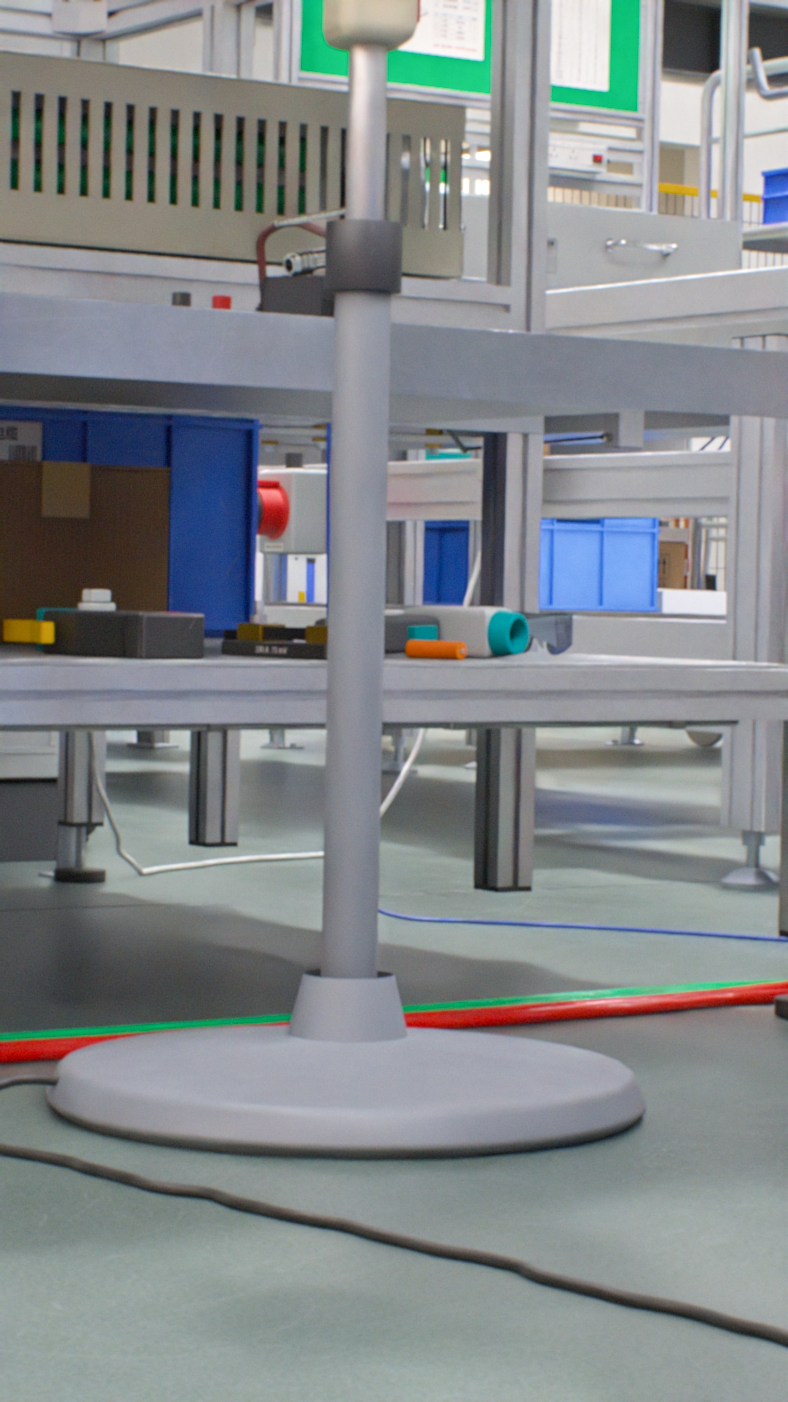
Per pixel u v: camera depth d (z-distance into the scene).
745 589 3.857
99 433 3.286
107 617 2.422
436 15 7.060
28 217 2.824
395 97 3.027
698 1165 1.989
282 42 6.836
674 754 7.032
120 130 2.870
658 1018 2.671
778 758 3.845
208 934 3.236
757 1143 2.073
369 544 2.145
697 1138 2.087
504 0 3.041
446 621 2.662
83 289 2.785
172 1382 1.423
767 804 3.835
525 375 2.550
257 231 2.951
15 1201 1.828
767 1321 1.567
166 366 2.374
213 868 3.985
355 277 2.131
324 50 6.911
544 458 4.260
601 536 6.457
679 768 6.476
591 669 2.547
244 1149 1.991
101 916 3.388
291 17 6.854
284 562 6.890
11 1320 1.535
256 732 7.655
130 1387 1.412
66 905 3.495
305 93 2.973
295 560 8.195
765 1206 1.861
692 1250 1.732
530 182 3.044
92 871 3.754
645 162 7.371
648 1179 1.938
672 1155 2.022
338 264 2.136
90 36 3.710
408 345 2.489
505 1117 2.010
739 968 3.040
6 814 4.006
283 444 5.982
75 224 2.850
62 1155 1.940
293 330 2.432
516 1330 1.536
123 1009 2.656
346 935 2.153
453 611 2.659
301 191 3.027
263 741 7.225
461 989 2.836
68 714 2.296
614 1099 2.089
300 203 3.023
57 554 2.881
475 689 2.487
